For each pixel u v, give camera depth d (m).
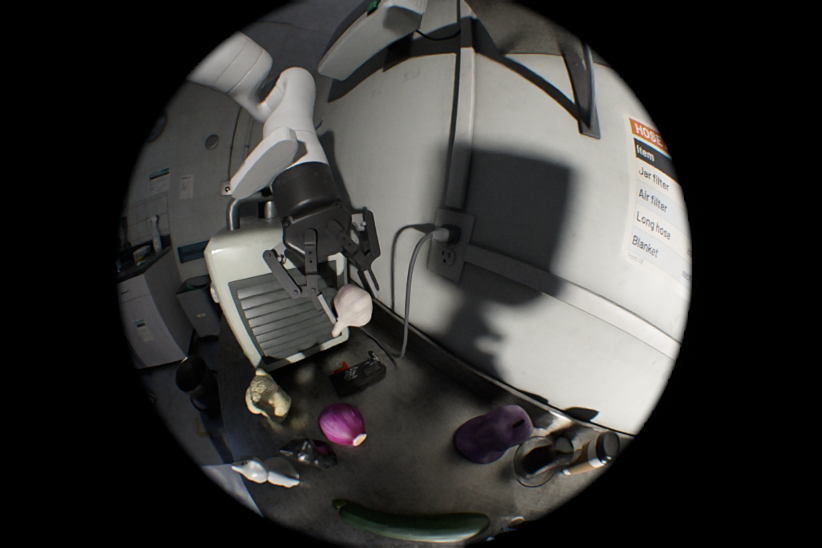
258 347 0.182
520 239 0.189
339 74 0.239
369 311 0.185
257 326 0.177
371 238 0.195
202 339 0.698
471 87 0.149
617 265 0.091
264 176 0.106
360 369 0.273
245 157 0.831
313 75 0.711
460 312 0.278
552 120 0.106
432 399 0.246
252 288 0.162
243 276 0.152
